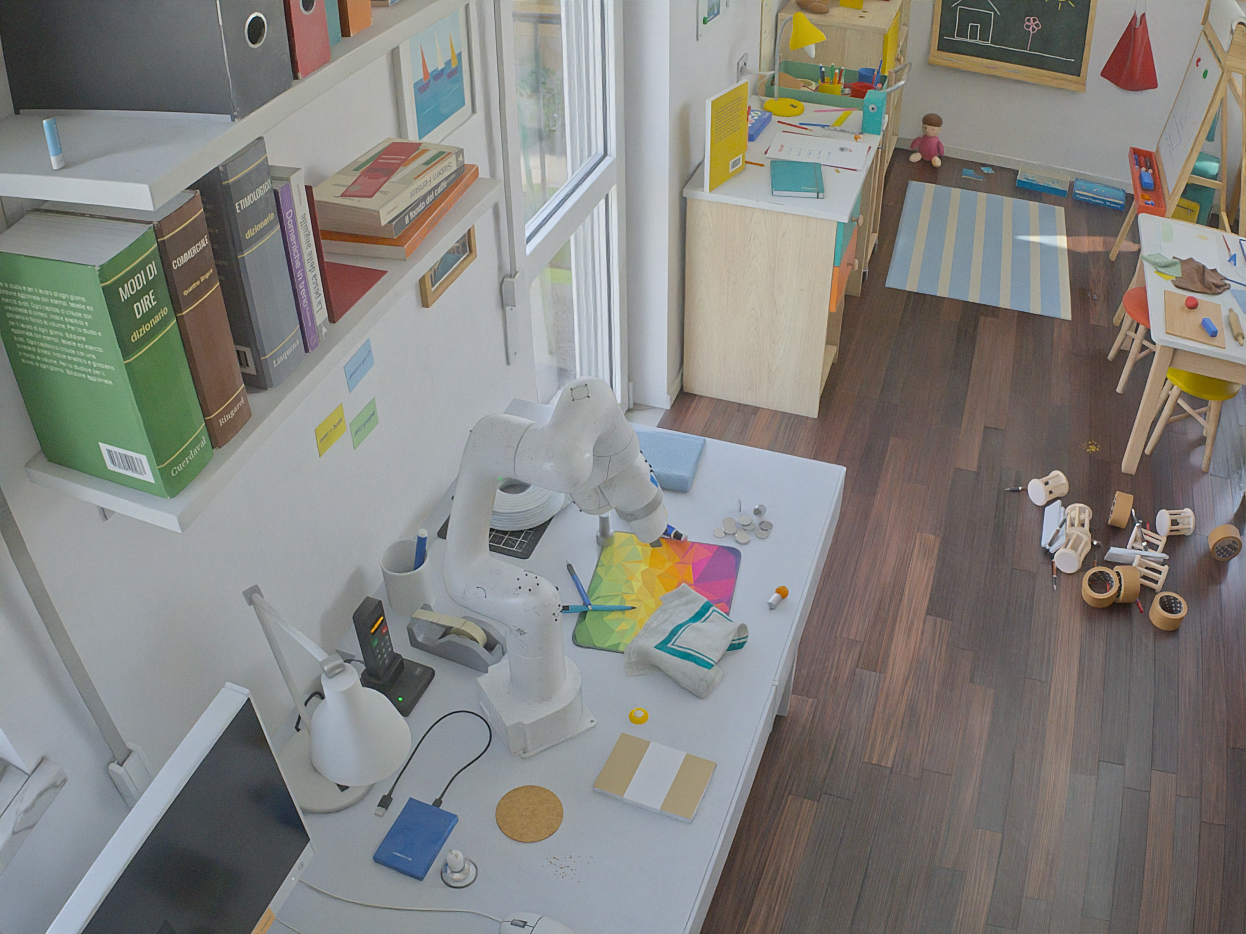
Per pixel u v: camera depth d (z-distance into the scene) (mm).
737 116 3074
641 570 1877
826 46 3883
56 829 1126
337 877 1414
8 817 1024
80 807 1169
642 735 1611
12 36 821
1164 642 2685
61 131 825
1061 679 2611
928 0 4629
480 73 1809
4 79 863
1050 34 4502
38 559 1056
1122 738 2453
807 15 3853
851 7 3951
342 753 1190
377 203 1295
